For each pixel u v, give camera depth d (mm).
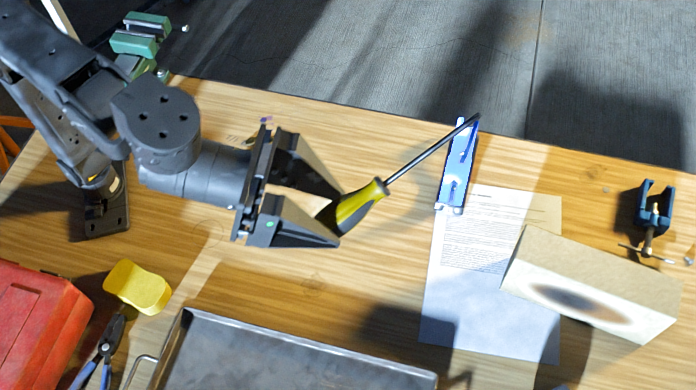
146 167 502
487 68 2147
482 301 895
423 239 957
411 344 865
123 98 466
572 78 2108
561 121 2005
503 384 828
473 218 973
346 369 845
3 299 811
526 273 824
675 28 2232
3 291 820
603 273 790
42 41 585
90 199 1000
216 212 998
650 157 1912
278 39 2267
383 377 837
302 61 2199
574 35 2226
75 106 539
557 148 1044
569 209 977
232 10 2369
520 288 868
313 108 1114
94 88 538
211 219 991
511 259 869
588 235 949
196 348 870
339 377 840
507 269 874
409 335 872
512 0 2343
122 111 463
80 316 868
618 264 797
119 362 864
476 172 1023
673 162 1898
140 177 540
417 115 2040
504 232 957
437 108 2054
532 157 1036
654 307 762
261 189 531
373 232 967
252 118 1106
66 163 873
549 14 2292
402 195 1003
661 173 1008
